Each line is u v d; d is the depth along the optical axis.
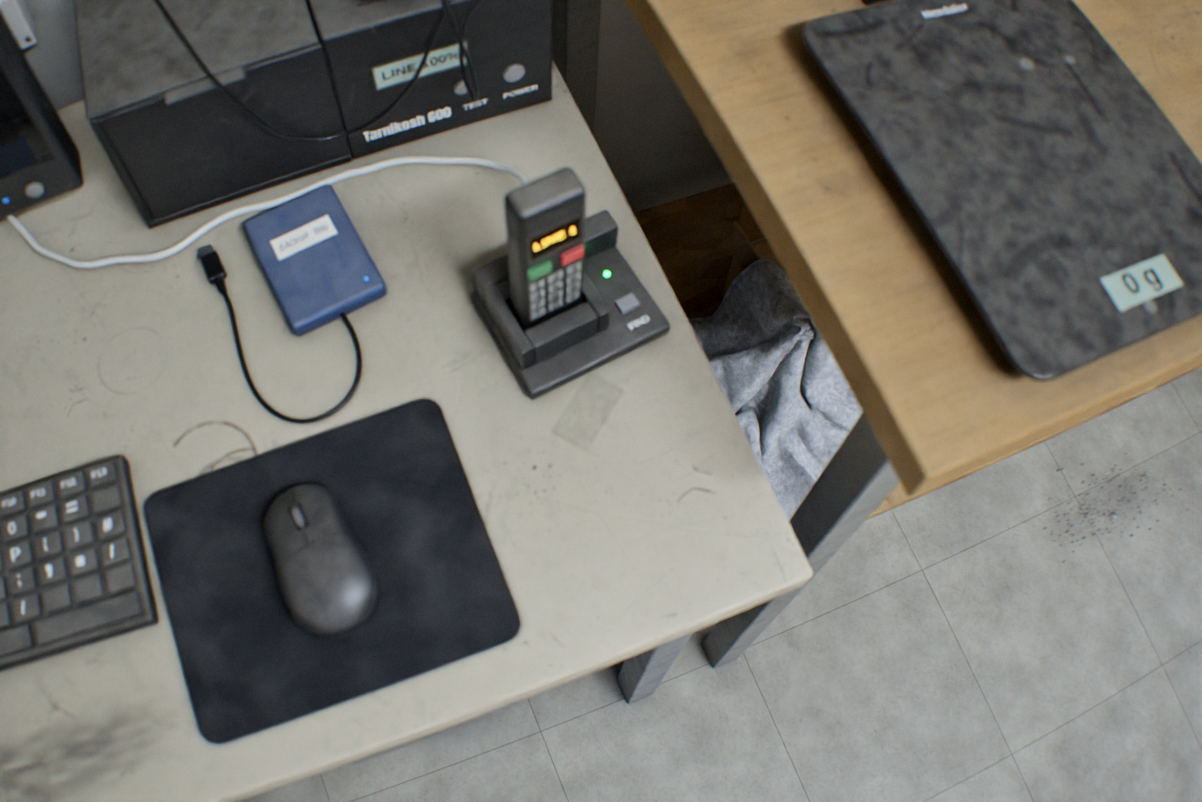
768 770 1.324
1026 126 0.630
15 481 0.695
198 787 0.610
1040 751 1.336
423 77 0.764
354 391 0.731
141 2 0.707
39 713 0.624
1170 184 0.617
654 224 1.455
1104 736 1.344
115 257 0.773
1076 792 1.309
